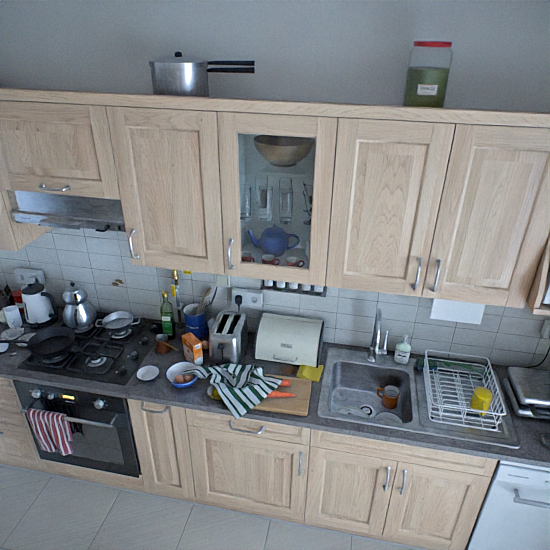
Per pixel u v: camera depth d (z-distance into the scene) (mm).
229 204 1847
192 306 2518
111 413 2225
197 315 2419
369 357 2346
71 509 2570
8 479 2731
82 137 1834
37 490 2671
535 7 1617
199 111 1689
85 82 2070
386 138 1605
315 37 1799
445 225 1713
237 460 2248
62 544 2399
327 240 1838
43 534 2444
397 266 1834
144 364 2311
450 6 1664
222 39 1870
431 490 2079
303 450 2118
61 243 2527
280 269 1946
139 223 1976
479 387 2037
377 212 1742
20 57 2074
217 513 2562
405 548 2407
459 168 1605
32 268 2656
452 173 1617
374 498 2181
